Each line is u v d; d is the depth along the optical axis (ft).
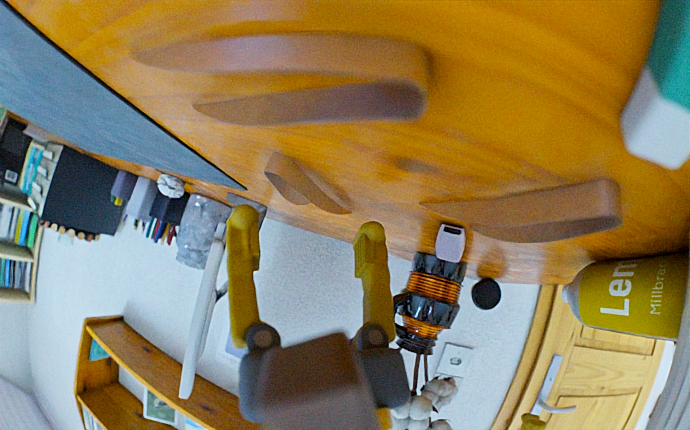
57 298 2.569
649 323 0.226
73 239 2.671
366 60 0.170
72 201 1.712
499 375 1.841
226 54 0.190
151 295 2.327
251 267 0.487
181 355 2.180
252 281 0.470
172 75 0.294
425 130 0.298
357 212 0.882
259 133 0.456
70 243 2.673
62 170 1.492
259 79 0.283
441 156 0.346
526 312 1.909
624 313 0.300
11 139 0.808
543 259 0.655
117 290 2.399
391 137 0.343
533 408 1.619
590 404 1.504
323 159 0.503
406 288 1.343
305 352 0.188
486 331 1.933
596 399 1.498
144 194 2.016
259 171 0.731
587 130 0.165
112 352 1.647
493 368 1.863
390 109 0.220
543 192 0.295
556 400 1.631
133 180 2.084
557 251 0.535
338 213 0.805
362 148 0.405
